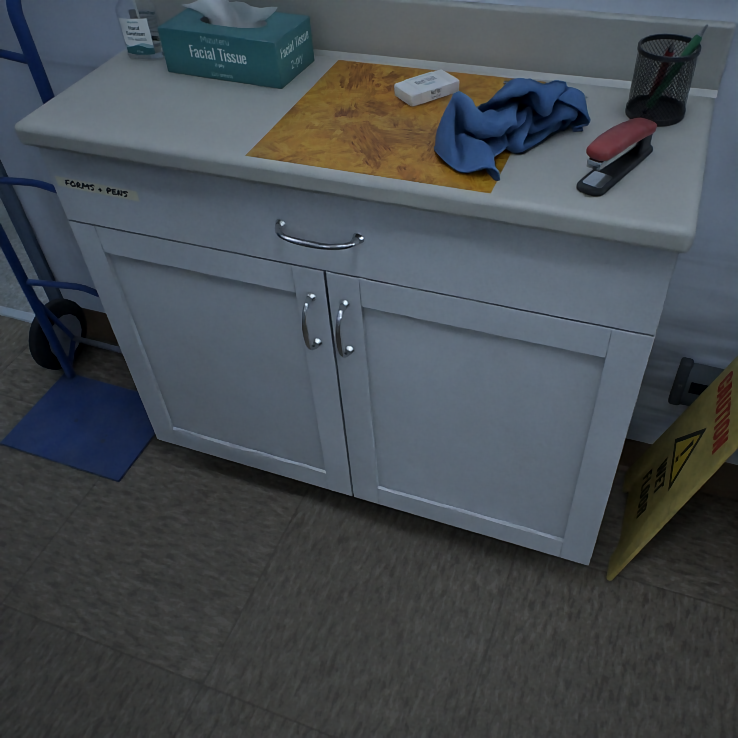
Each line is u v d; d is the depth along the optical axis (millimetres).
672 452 1473
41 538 1694
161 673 1456
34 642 1516
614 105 1093
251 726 1375
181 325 1409
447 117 992
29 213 1917
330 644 1479
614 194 926
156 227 1235
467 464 1377
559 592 1530
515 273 1028
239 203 1129
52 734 1385
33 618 1554
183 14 1251
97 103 1196
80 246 1345
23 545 1684
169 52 1239
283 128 1098
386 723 1366
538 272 1013
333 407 1396
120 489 1781
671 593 1515
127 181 1186
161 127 1124
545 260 995
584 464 1245
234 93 1194
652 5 1065
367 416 1376
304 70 1242
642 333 1023
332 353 1290
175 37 1214
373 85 1185
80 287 1779
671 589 1521
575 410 1178
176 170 1130
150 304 1400
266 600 1554
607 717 1352
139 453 1850
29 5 1468
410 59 1233
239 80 1218
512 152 1013
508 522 1456
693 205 901
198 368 1487
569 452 1251
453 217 1002
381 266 1110
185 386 1550
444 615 1509
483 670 1425
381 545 1632
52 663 1483
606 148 893
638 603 1504
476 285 1068
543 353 1121
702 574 1541
